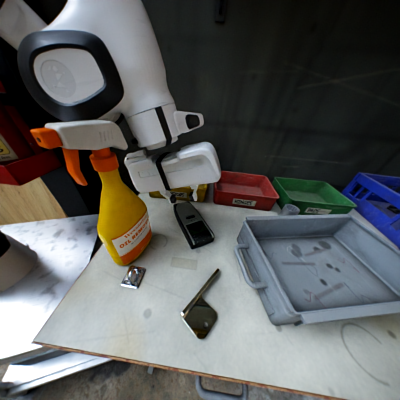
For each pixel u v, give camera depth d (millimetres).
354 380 193
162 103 204
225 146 548
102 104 181
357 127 462
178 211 402
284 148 528
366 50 360
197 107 479
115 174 207
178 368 193
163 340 213
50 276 400
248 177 556
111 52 166
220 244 355
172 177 287
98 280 272
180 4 349
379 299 274
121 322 226
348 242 365
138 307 243
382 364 207
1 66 349
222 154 569
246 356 205
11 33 202
